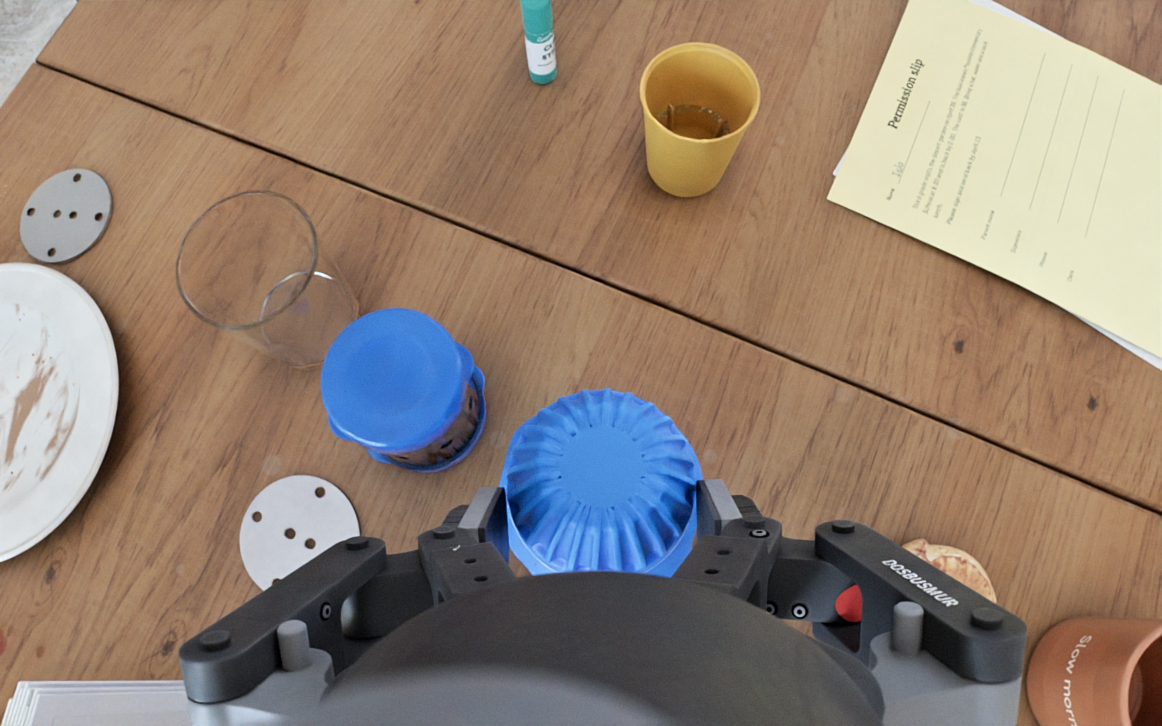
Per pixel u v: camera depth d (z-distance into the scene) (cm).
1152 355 47.1
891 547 14.7
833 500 45.2
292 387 48.0
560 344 48.4
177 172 52.8
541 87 53.9
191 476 46.5
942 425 46.4
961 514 44.7
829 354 47.8
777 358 47.8
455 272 50.0
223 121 53.9
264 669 12.0
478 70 54.4
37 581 44.7
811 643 8.1
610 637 6.7
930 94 52.7
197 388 48.1
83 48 56.5
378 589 16.0
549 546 19.4
